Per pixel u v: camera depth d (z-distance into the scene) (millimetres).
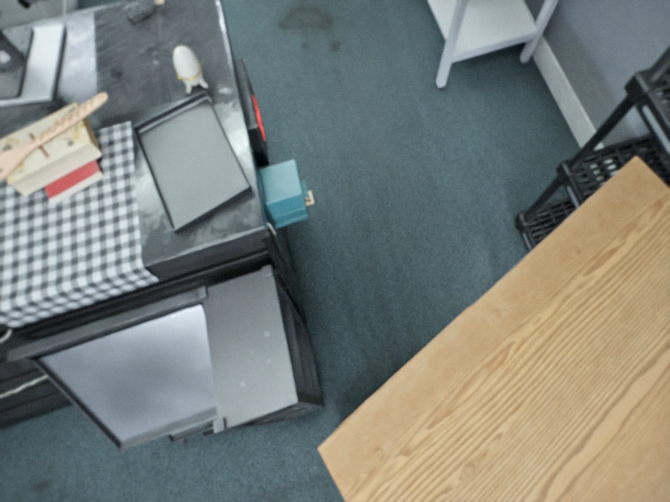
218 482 1589
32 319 793
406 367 790
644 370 791
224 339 916
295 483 1590
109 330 923
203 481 1590
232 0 2486
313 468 1608
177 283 968
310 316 1817
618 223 899
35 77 904
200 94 885
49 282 752
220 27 973
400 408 764
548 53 2209
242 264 998
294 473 1602
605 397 773
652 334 815
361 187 2045
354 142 2137
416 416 759
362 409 763
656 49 1602
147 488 1580
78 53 944
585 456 738
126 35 963
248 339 917
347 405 1690
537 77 2297
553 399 771
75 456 1617
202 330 1001
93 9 992
